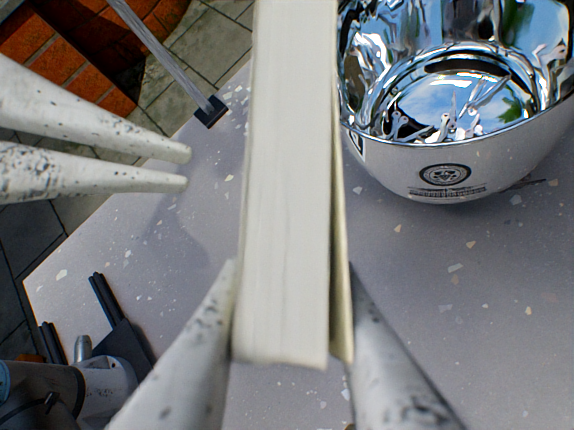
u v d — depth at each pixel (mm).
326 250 80
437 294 516
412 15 515
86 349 606
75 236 834
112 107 2369
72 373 535
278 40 89
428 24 527
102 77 2234
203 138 807
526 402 437
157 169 822
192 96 763
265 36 89
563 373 435
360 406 69
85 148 2490
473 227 533
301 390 532
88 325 721
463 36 533
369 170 464
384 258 562
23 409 434
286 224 80
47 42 1984
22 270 2240
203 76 2332
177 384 62
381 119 587
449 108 569
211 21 2527
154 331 661
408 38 542
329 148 84
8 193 127
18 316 2100
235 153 756
